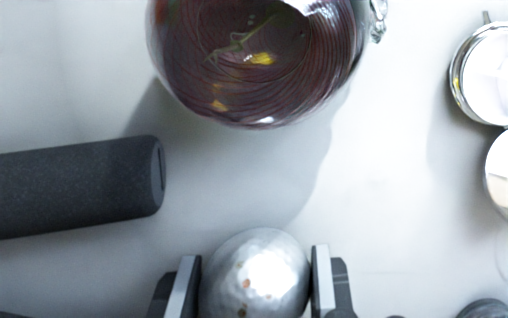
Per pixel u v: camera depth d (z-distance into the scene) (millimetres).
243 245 192
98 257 202
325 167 225
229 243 196
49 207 170
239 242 194
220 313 179
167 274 192
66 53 195
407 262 238
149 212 183
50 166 174
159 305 177
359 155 229
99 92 199
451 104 240
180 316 169
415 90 234
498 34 242
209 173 212
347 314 172
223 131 212
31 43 192
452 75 229
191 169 210
